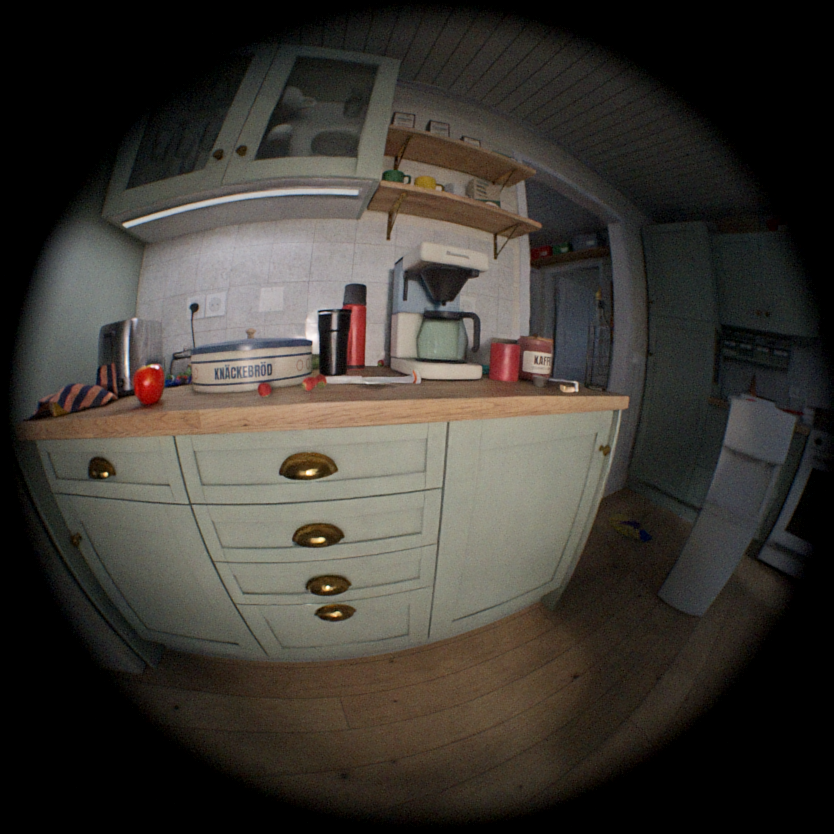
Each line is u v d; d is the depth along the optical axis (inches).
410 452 20.92
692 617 23.09
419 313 31.59
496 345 29.25
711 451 45.77
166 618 15.29
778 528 21.78
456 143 27.84
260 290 32.21
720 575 20.77
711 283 39.01
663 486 60.95
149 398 13.34
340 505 19.62
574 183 44.76
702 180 26.94
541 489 27.18
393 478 20.59
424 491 21.82
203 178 15.23
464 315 27.02
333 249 34.34
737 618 17.19
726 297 39.72
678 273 48.88
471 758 12.74
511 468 24.84
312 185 22.45
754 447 18.62
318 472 17.52
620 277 59.52
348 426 16.96
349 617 21.53
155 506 13.98
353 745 13.95
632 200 53.24
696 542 26.76
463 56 18.57
